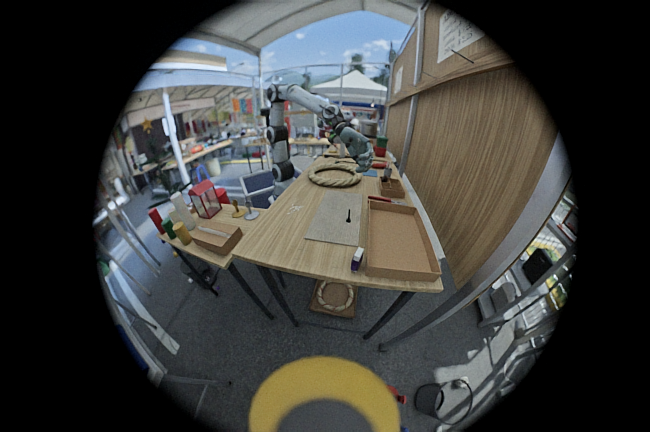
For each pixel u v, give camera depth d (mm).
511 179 210
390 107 1879
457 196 445
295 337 897
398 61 1225
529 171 157
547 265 431
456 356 707
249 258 386
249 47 1443
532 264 562
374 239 459
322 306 1094
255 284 1195
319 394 65
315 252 416
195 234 520
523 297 507
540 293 464
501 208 246
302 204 603
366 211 579
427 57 529
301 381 76
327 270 372
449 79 333
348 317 1033
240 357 720
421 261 393
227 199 1829
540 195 121
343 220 523
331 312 1017
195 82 1453
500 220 247
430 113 637
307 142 2290
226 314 944
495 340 700
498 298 822
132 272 937
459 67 257
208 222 587
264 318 978
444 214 527
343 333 939
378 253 416
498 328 771
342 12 1136
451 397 480
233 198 2332
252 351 772
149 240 1401
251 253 399
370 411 56
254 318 965
